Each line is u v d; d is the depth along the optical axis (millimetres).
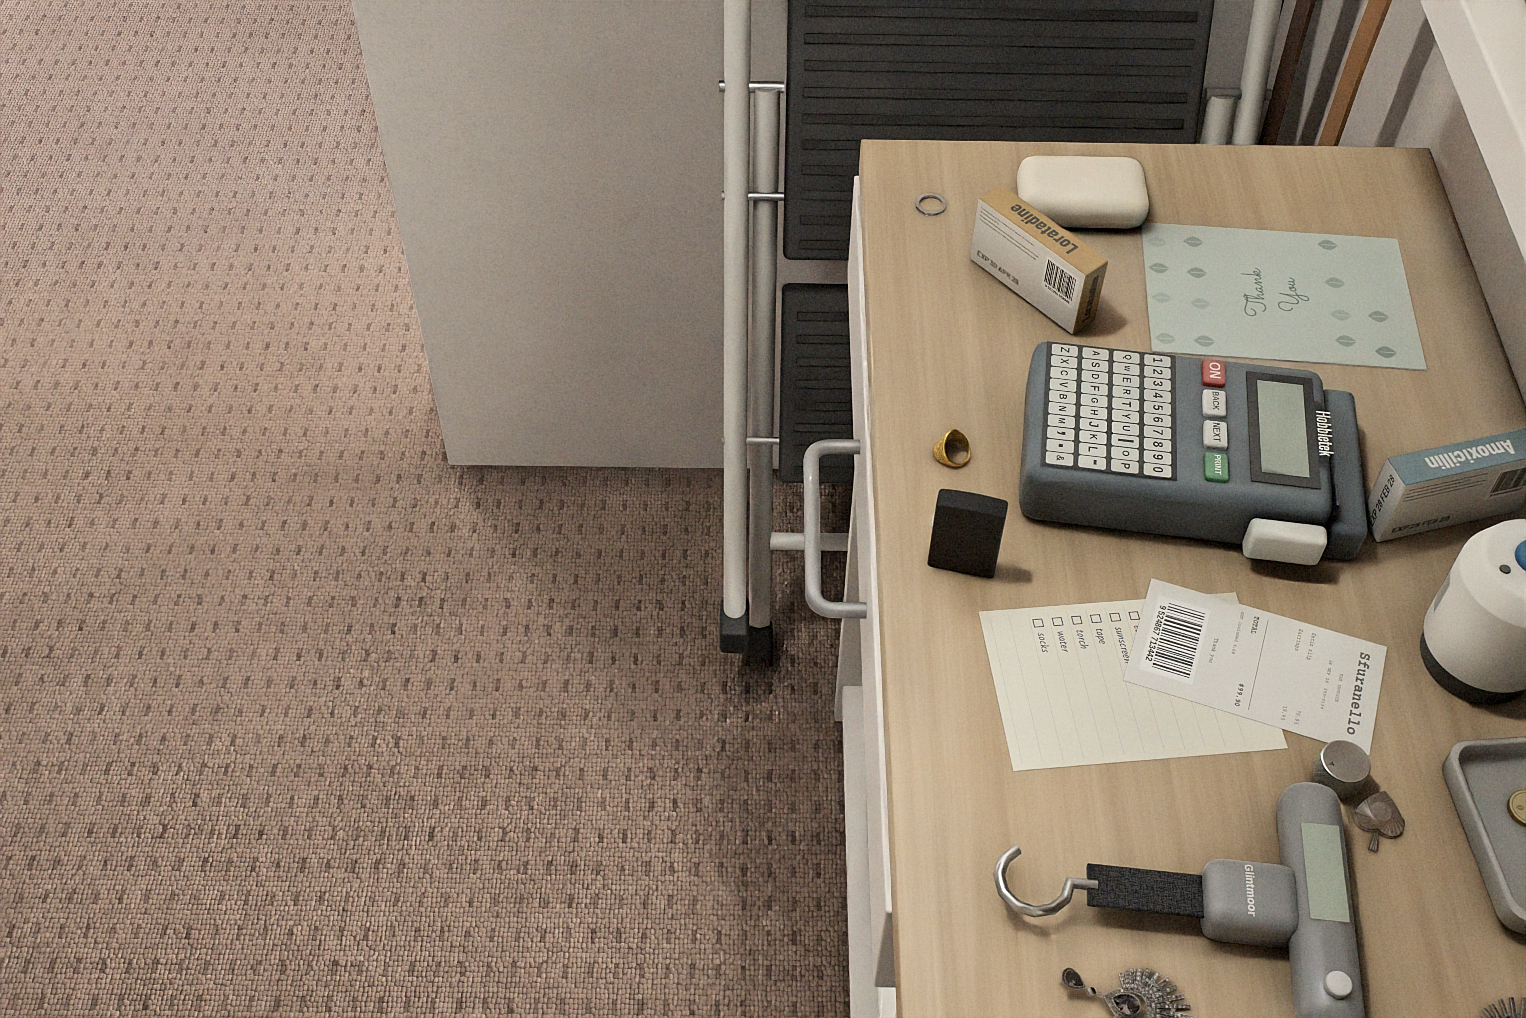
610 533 1896
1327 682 894
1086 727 875
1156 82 1390
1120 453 933
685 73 1522
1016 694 887
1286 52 1355
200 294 2123
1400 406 1021
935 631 912
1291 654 905
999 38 1371
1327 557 948
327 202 2235
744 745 1727
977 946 799
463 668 1779
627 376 1836
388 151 1593
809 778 1704
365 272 2153
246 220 2210
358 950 1581
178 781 1690
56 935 1585
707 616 1827
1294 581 937
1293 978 775
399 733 1729
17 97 2362
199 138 2313
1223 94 1393
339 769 1701
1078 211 1096
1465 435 1007
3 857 1634
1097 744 869
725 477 1588
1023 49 1377
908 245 1103
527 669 1780
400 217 1657
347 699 1753
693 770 1707
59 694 1751
